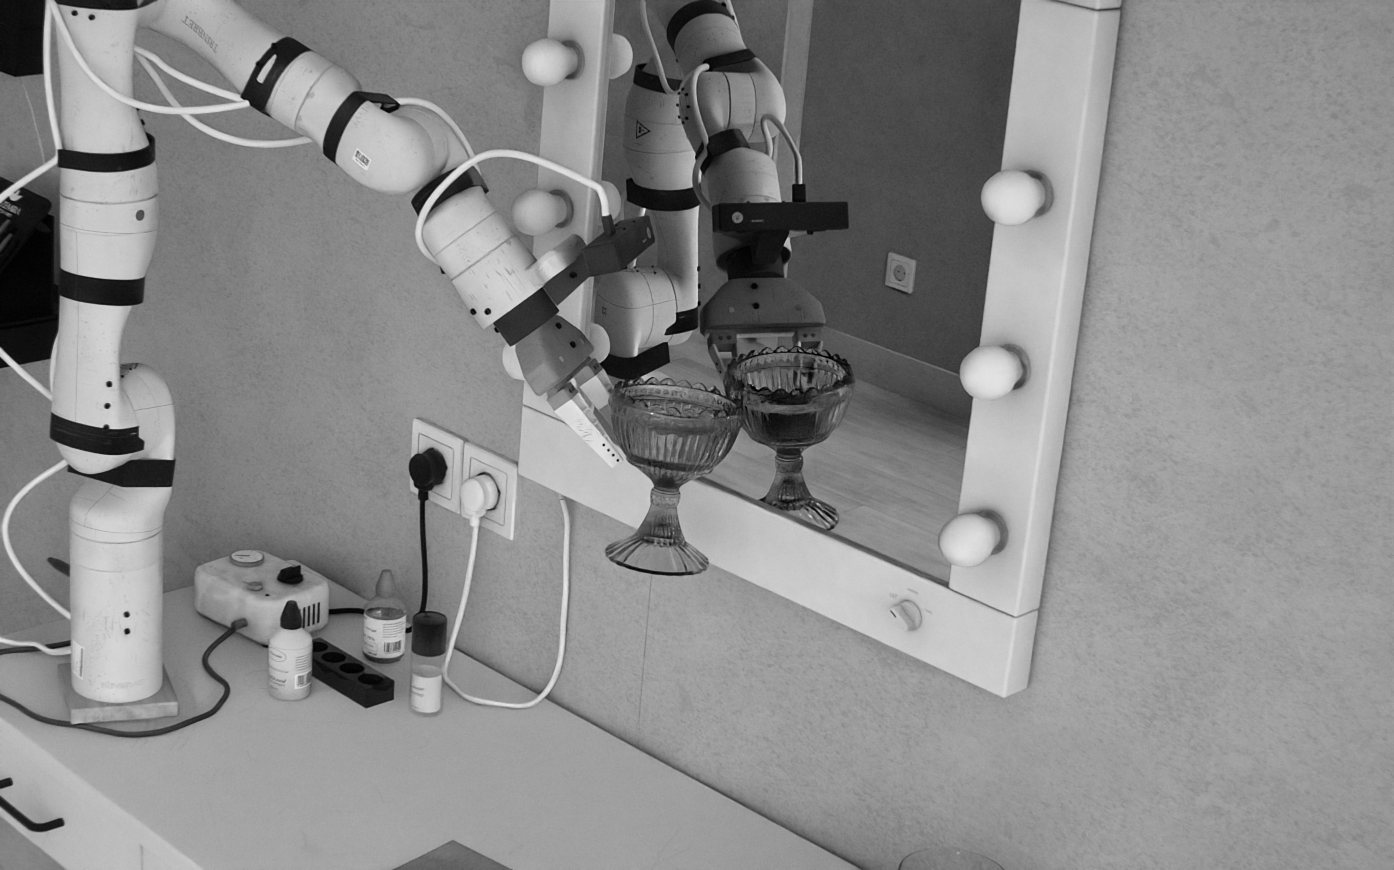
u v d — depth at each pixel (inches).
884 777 86.43
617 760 93.70
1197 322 73.52
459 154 84.78
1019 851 82.47
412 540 103.81
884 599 82.74
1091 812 79.90
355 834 86.40
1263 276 71.52
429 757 92.55
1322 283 70.09
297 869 83.67
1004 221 73.86
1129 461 76.31
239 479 112.61
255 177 107.41
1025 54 74.37
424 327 100.58
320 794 88.96
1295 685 73.23
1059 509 78.66
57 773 89.54
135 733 91.64
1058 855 81.24
